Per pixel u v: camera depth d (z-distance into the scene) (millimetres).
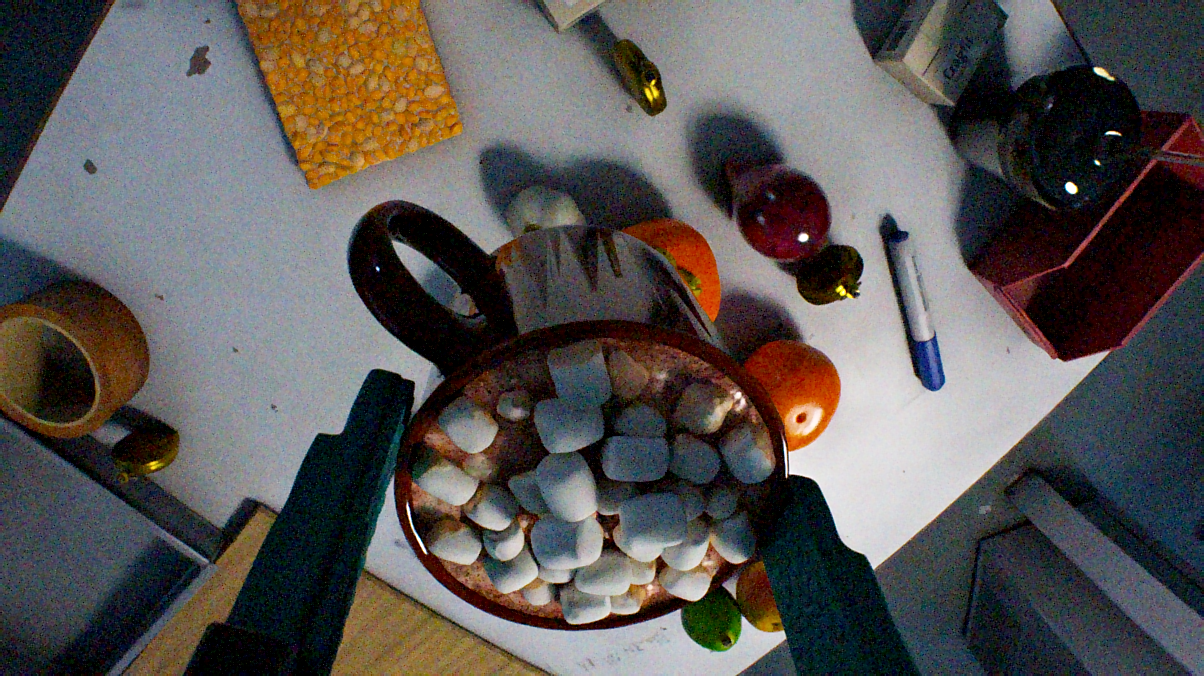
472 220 388
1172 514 1741
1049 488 1473
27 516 429
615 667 562
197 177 355
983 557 1614
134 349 376
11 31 903
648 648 556
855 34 368
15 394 350
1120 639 1237
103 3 907
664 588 151
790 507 147
